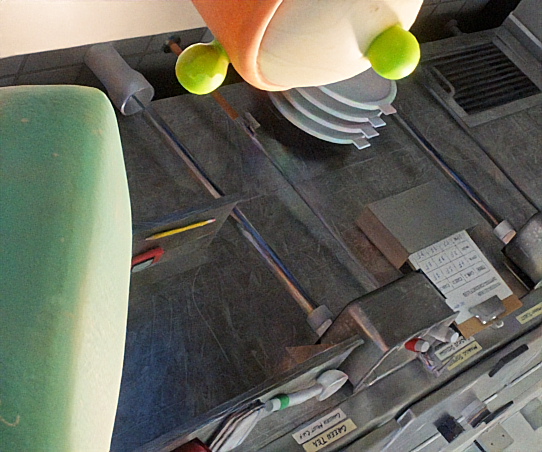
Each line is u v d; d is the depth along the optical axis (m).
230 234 2.065
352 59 0.329
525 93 3.104
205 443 1.665
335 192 2.307
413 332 1.905
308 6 0.311
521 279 2.403
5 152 0.069
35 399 0.060
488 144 2.737
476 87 3.057
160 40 2.296
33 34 0.367
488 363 2.213
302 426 1.827
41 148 0.070
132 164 2.068
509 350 2.273
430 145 2.500
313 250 2.147
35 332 0.062
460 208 2.388
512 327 2.277
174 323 1.850
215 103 2.319
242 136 2.286
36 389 0.060
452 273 2.273
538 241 2.359
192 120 2.244
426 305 1.972
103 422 0.069
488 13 3.348
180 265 1.943
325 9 0.312
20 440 0.058
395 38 0.324
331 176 2.338
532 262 2.380
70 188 0.069
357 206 2.310
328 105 2.299
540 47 3.201
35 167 0.069
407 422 2.028
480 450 3.176
